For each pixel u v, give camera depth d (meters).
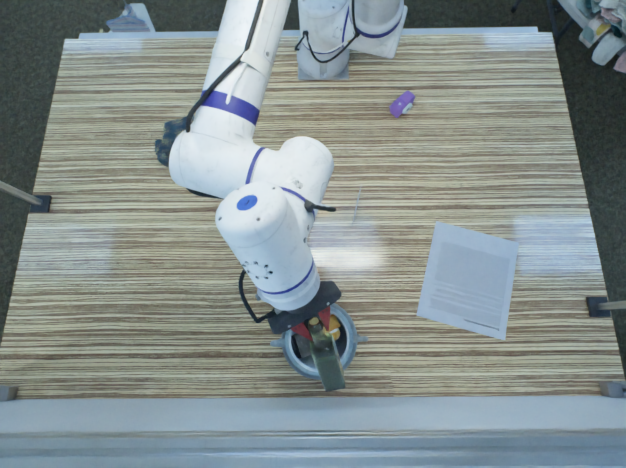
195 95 1.394
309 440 0.557
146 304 1.190
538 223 1.248
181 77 1.416
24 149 2.249
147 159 1.326
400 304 1.182
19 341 1.163
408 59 1.427
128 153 1.333
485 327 1.160
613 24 1.498
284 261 0.508
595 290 1.188
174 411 0.935
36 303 1.194
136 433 0.585
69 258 1.232
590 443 0.552
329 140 1.339
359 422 0.810
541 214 1.257
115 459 0.553
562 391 1.109
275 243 0.483
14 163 2.225
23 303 1.195
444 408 0.946
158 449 0.564
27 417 0.882
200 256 1.230
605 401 1.019
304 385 1.121
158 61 1.436
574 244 1.228
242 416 0.875
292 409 0.948
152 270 1.219
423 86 1.394
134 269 1.220
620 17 1.474
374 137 1.340
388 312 1.176
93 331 1.169
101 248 1.240
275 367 1.135
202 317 1.177
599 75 2.347
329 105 1.377
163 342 1.158
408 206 1.269
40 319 1.181
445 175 1.298
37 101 2.338
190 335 1.163
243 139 0.603
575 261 1.213
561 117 1.354
